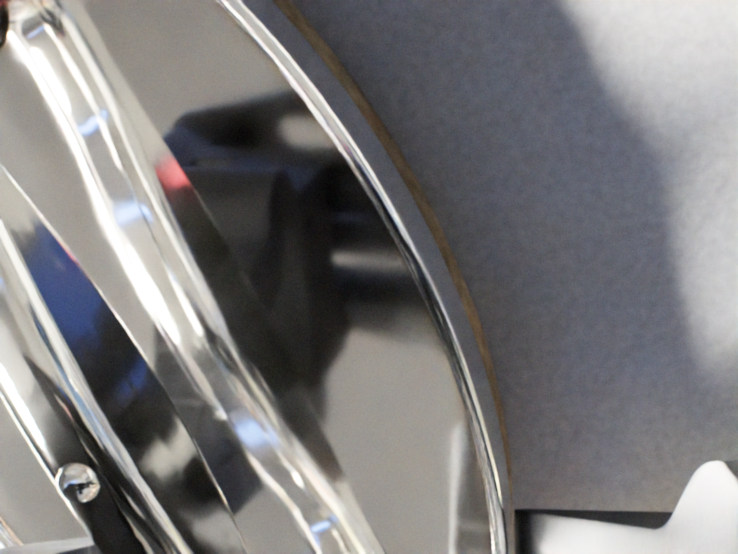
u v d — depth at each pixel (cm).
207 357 15.5
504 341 17.9
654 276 17.2
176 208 14.8
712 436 18.1
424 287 14.7
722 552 9.9
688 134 16.3
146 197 14.8
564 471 18.6
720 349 17.5
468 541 16.2
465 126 16.7
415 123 16.7
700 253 17.0
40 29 14.1
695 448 18.2
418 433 15.6
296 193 14.5
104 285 15.3
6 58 14.3
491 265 17.4
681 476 18.4
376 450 15.8
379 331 15.1
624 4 15.8
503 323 17.8
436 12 16.1
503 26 16.1
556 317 17.6
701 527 10.3
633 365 17.8
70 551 13.0
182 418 15.9
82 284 13.4
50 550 13.1
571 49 16.1
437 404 15.4
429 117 16.7
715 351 17.5
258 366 15.5
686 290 17.2
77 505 13.0
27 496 16.7
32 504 16.7
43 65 14.3
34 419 12.7
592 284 17.4
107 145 14.6
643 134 16.4
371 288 14.9
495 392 17.1
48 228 13.2
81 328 13.1
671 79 16.1
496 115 16.6
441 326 14.9
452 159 16.9
